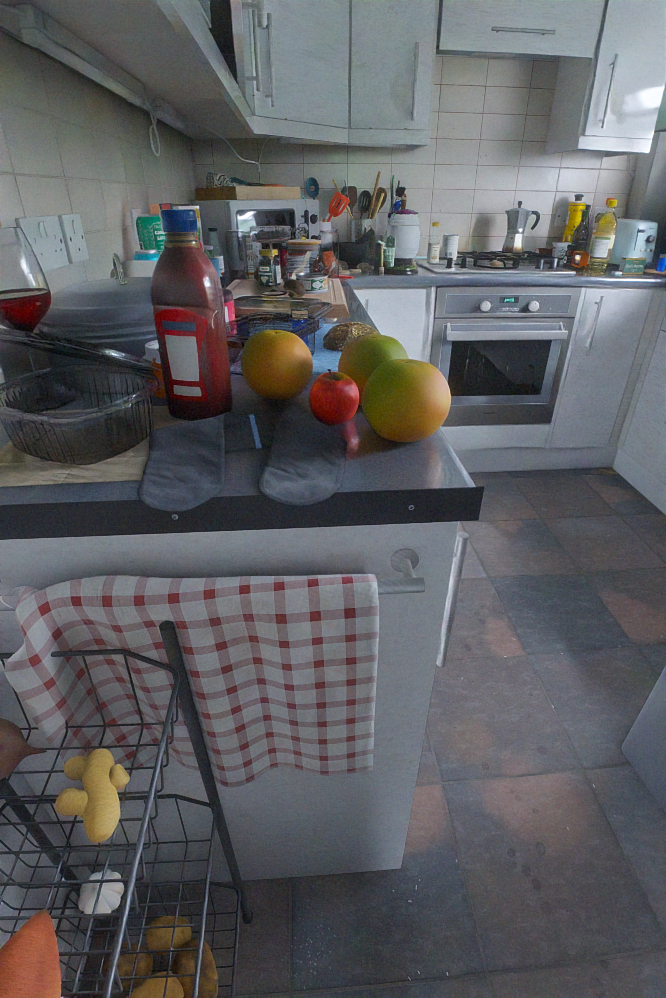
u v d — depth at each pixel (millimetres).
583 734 1224
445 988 811
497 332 1948
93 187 1044
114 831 439
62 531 490
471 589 1691
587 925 883
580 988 805
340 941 871
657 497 2124
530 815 1059
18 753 471
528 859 984
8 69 721
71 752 549
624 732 1225
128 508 481
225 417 623
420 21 1675
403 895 934
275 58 1510
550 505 2148
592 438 2294
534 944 862
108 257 1126
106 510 481
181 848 866
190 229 544
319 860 927
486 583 1717
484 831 1033
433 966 838
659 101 1839
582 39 1725
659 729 1040
